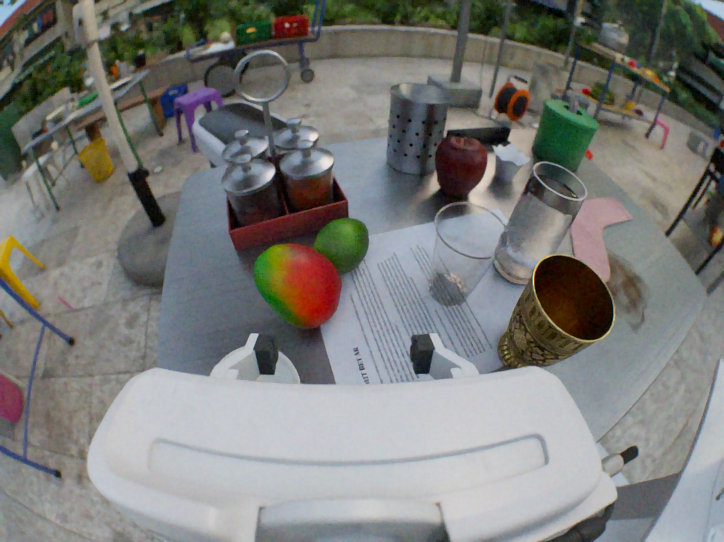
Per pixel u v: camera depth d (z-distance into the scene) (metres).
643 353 0.262
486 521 0.056
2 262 0.539
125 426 0.069
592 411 0.225
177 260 0.341
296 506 0.055
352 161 0.500
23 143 1.580
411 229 0.392
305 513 0.052
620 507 0.253
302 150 0.329
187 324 0.283
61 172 1.212
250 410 0.095
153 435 0.073
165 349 0.259
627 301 0.318
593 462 0.067
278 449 0.081
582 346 0.177
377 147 0.536
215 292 0.314
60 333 0.623
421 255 0.363
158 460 0.066
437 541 0.069
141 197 0.837
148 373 0.100
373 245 0.371
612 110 2.071
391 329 0.295
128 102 1.568
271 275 0.245
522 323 0.216
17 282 0.624
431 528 0.058
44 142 1.946
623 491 0.291
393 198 0.436
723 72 2.002
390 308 0.312
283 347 0.277
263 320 0.295
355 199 0.431
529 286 0.211
